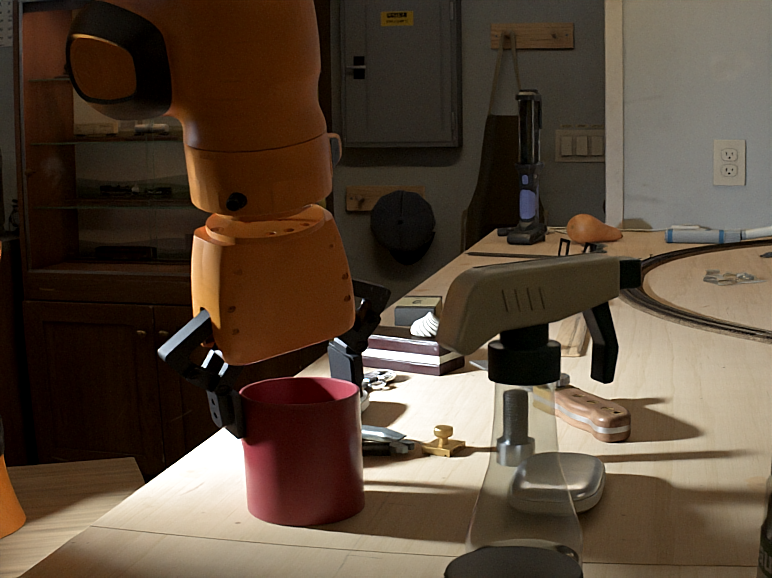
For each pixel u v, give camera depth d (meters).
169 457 3.466
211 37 0.633
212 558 0.681
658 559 0.678
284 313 0.728
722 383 1.124
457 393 1.103
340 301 0.754
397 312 1.445
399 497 0.802
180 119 0.685
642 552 0.690
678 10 2.454
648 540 0.710
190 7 0.632
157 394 3.442
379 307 0.797
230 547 0.701
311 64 0.666
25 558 0.998
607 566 0.669
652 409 1.033
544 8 3.486
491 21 3.517
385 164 3.631
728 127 2.470
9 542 1.036
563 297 0.514
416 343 1.181
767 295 1.641
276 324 0.727
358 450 0.764
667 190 2.510
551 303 0.512
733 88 2.457
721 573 0.651
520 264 0.516
